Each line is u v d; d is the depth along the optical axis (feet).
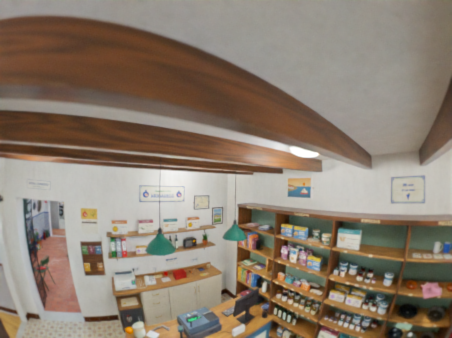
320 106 2.196
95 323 6.469
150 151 3.150
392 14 0.564
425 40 0.576
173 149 3.430
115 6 0.711
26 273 4.600
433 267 2.818
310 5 0.756
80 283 6.678
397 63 0.980
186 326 4.826
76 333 4.987
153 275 9.401
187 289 9.206
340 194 6.606
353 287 5.385
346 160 3.488
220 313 6.344
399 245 4.222
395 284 3.675
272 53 1.284
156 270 9.606
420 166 3.898
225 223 12.948
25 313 3.505
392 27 0.663
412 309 2.847
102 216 8.078
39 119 1.870
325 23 0.869
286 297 7.318
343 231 5.567
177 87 1.133
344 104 2.024
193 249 10.433
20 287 3.990
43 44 0.550
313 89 1.785
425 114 1.638
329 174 7.100
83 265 6.985
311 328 6.112
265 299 9.213
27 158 4.084
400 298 3.578
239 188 12.123
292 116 1.955
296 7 0.796
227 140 4.245
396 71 1.086
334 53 1.146
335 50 1.108
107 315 7.191
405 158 4.413
